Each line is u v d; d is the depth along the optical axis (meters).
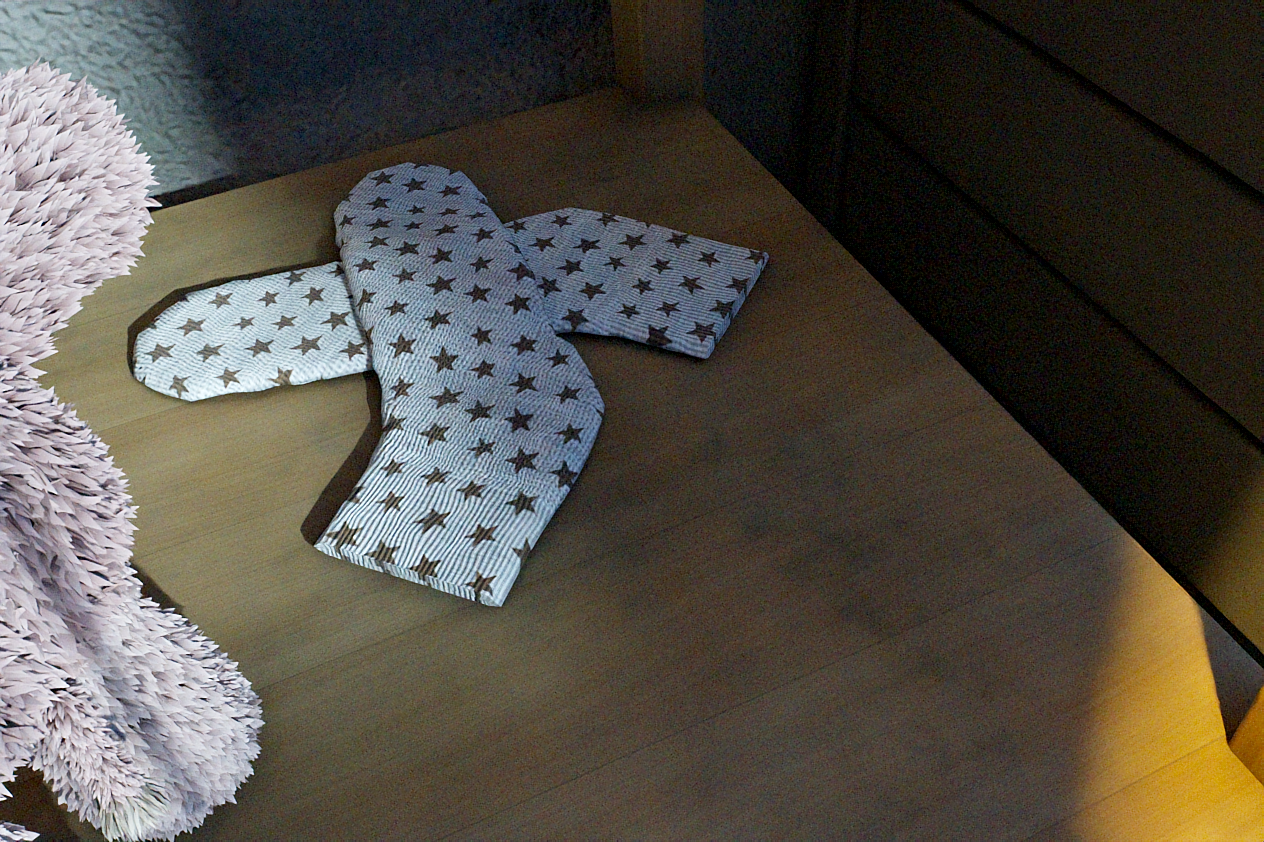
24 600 0.225
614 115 0.658
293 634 0.413
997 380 0.718
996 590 0.414
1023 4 0.588
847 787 0.363
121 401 0.505
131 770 0.270
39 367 0.523
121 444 0.486
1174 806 0.354
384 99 0.706
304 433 0.486
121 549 0.256
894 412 0.480
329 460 0.474
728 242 0.568
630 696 0.390
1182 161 0.526
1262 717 0.348
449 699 0.392
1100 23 0.544
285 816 0.364
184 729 0.329
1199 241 0.531
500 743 0.379
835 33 0.750
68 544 0.234
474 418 0.475
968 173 0.677
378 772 0.374
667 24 0.633
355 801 0.367
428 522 0.437
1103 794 0.358
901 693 0.386
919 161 0.725
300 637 0.412
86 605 0.239
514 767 0.373
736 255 0.547
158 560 0.440
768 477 0.457
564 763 0.373
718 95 0.812
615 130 0.646
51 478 0.238
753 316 0.527
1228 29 0.479
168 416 0.497
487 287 0.524
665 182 0.607
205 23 0.633
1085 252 0.605
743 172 0.611
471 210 0.578
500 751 0.377
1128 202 0.564
